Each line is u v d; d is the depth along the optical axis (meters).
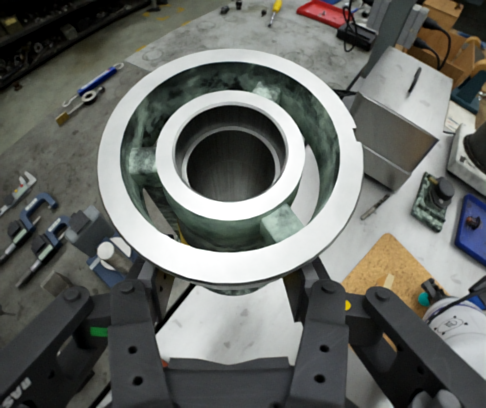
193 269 0.078
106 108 0.714
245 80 0.118
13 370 0.050
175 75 0.105
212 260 0.079
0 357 0.053
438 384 0.052
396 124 0.468
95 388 0.389
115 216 0.083
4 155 0.629
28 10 2.167
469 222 0.553
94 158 0.627
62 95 2.077
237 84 0.121
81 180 0.595
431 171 0.646
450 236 0.555
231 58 0.108
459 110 0.950
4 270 0.477
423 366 0.057
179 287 0.490
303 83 0.105
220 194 0.195
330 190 0.095
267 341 0.449
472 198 0.594
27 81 2.208
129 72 0.799
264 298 0.486
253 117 0.112
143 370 0.052
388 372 0.070
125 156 0.097
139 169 0.099
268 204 0.092
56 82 2.179
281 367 0.062
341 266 0.519
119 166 0.089
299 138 0.102
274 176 0.116
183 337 0.446
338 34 0.938
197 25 0.961
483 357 0.183
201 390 0.054
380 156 0.552
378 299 0.082
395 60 0.549
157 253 0.079
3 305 0.442
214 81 0.118
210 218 0.090
